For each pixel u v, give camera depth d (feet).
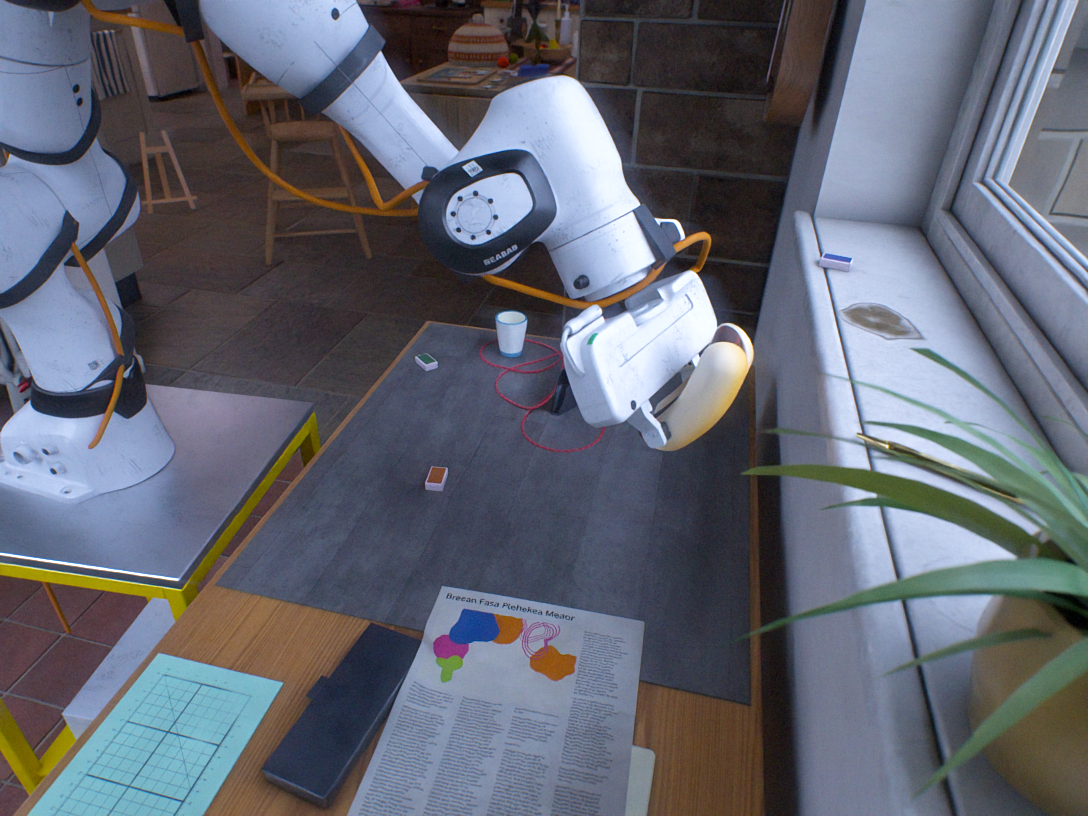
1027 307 2.311
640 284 2.034
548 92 1.884
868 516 1.672
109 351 2.860
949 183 3.100
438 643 2.342
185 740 2.063
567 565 2.672
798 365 3.269
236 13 1.800
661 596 2.556
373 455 3.207
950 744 1.199
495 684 2.246
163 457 3.196
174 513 2.946
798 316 3.494
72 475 3.018
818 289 2.759
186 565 2.708
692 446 3.315
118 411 2.956
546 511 2.920
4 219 2.382
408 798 1.944
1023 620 1.037
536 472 3.130
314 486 3.019
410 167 2.257
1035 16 2.642
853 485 1.237
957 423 1.103
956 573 0.883
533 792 1.961
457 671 2.282
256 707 2.155
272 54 1.865
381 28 19.414
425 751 2.057
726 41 4.500
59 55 2.198
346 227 12.841
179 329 9.459
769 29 4.415
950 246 2.962
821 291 2.744
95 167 2.550
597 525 2.857
